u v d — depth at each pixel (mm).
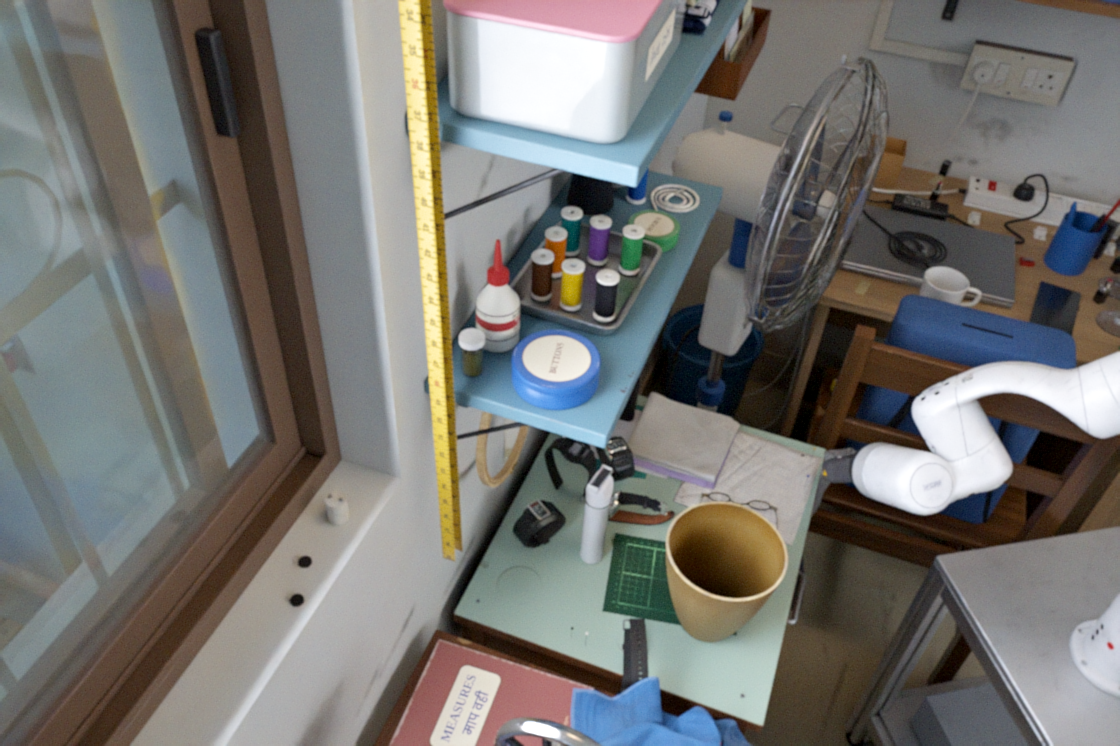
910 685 2000
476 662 1142
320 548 921
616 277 1014
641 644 1143
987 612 1435
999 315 1561
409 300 879
